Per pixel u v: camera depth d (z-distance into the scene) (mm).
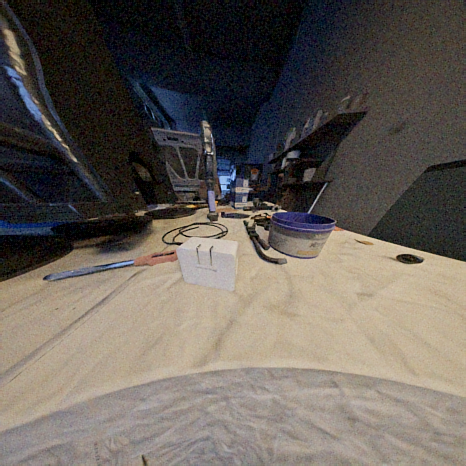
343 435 131
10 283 174
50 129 120
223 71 2676
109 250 245
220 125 4643
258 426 134
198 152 1761
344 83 1308
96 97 162
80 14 181
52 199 145
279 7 2145
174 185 2263
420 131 862
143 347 97
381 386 99
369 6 1235
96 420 92
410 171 872
